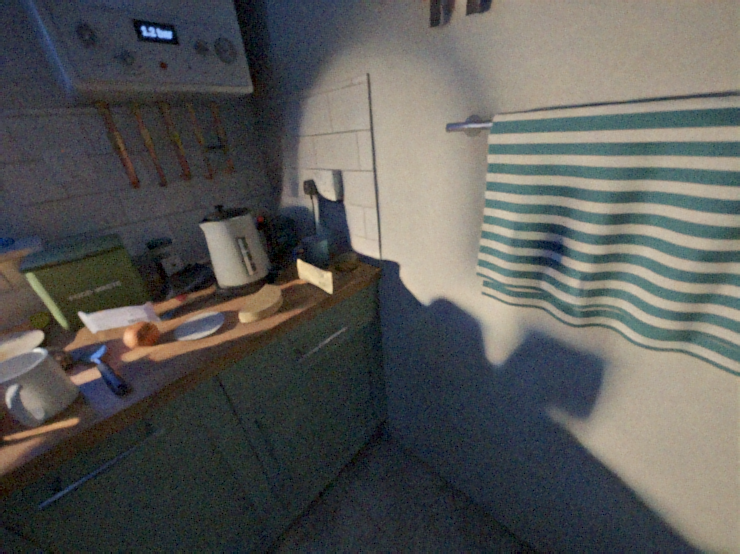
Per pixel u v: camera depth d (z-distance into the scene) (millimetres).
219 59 692
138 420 498
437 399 958
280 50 804
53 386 450
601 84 392
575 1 376
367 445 1285
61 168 707
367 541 975
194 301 768
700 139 302
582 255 412
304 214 1050
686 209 329
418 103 589
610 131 348
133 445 470
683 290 353
